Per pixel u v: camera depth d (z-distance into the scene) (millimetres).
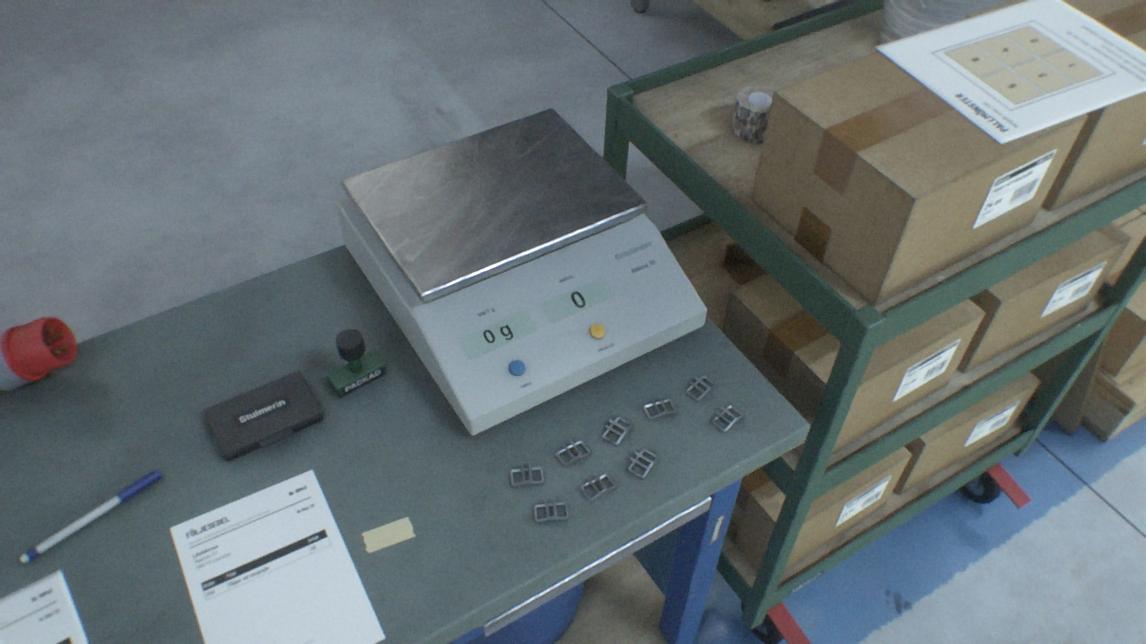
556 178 1153
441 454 1023
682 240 1627
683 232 1634
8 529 947
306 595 910
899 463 1564
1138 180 1250
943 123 1044
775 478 1331
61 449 1012
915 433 1380
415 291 1030
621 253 1127
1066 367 1664
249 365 1096
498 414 1026
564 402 1075
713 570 1345
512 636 1401
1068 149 1096
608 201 1127
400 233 1079
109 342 1113
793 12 2819
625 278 1115
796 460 1332
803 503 1302
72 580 913
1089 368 1776
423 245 1067
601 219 1105
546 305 1078
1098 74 1117
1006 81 1100
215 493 982
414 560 938
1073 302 1486
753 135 1268
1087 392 1854
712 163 1245
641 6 3142
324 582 919
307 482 994
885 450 1354
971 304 1320
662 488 1003
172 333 1125
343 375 1066
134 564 926
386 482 997
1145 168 1267
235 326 1136
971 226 1083
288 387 1058
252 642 877
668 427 1056
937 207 998
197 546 941
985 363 1463
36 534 944
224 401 1042
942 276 1117
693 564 1296
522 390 1031
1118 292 1517
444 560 940
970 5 1312
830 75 1102
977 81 1099
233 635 881
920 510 1708
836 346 1260
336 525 961
